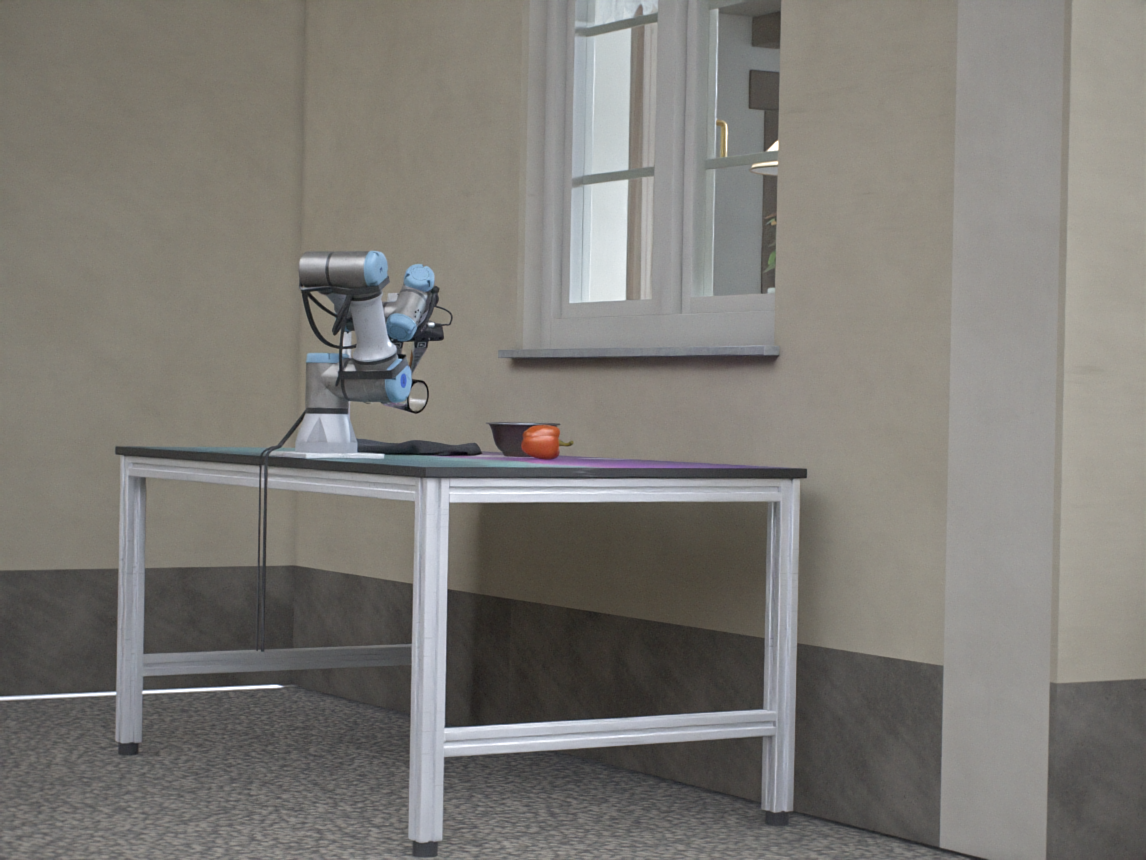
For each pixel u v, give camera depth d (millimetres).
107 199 7042
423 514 4653
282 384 7330
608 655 5870
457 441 6515
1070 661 4570
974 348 4761
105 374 7049
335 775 5654
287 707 6882
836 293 5133
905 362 4939
